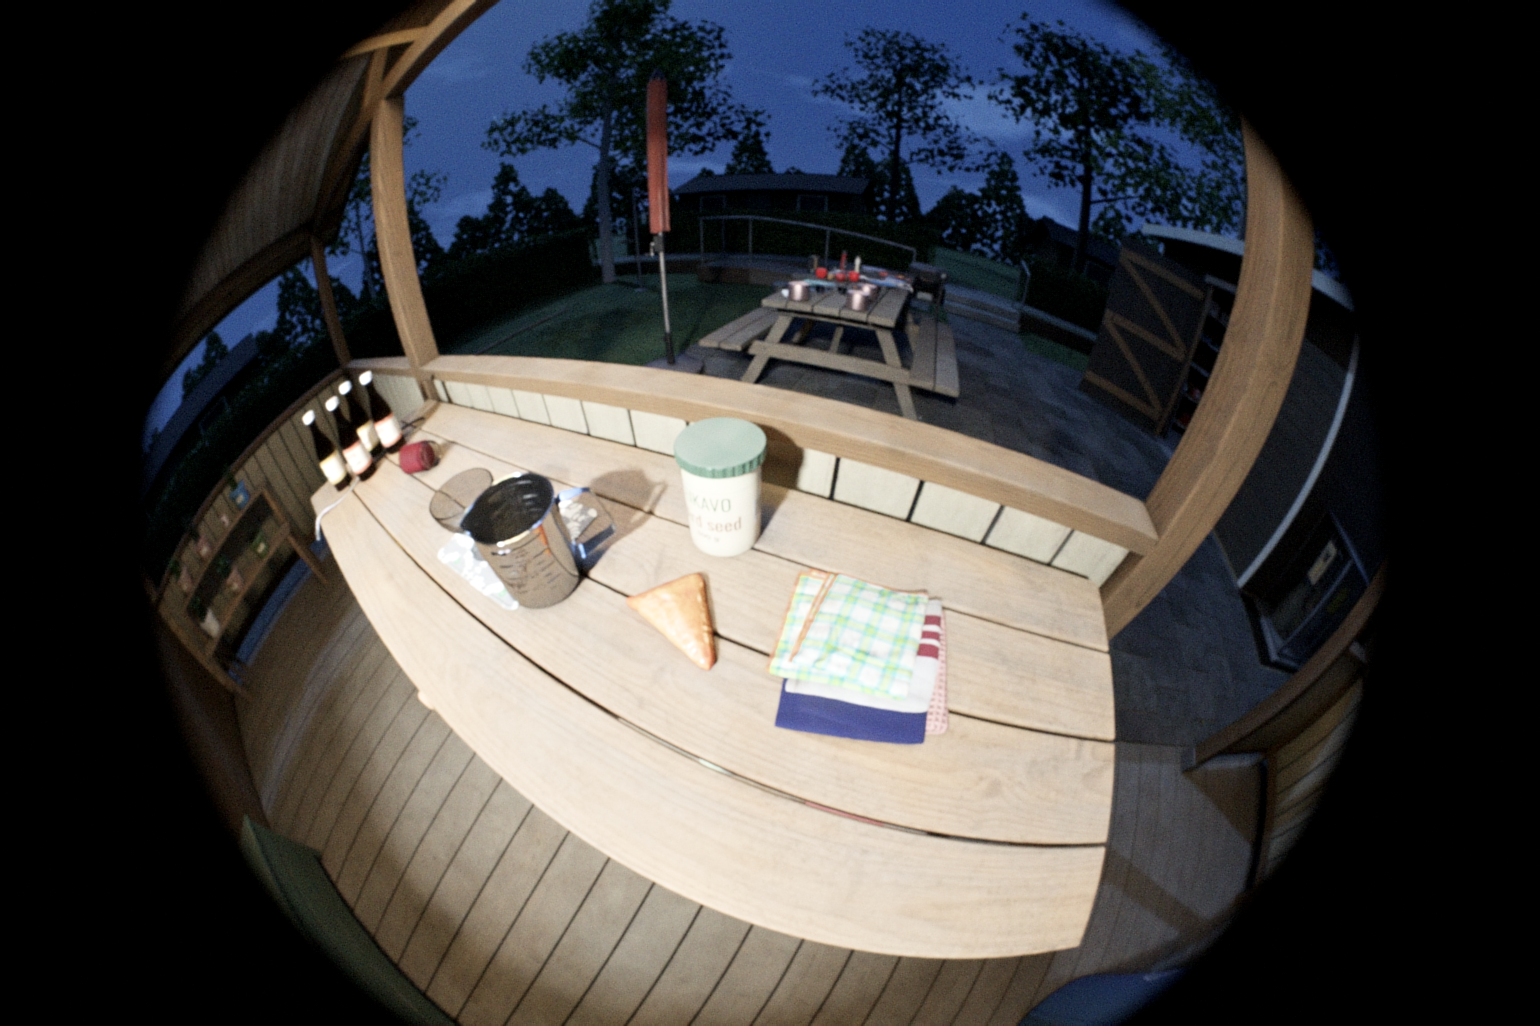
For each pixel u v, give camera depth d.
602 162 4.912
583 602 0.423
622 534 0.503
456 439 0.699
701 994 0.435
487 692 0.325
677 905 0.663
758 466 0.416
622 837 0.242
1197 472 0.285
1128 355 2.676
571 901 0.616
